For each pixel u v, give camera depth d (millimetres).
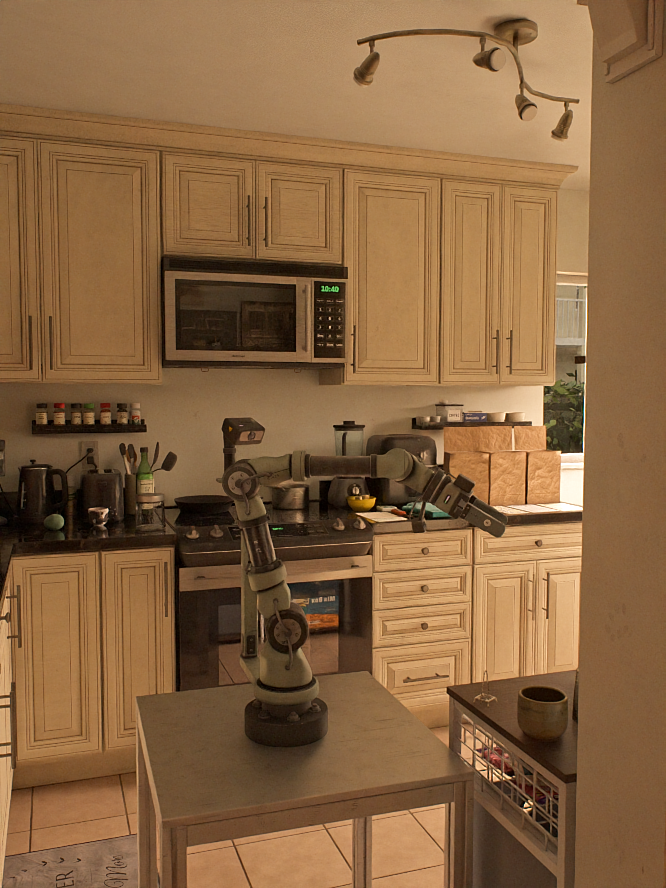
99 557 2894
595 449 1172
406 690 3312
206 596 2974
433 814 2749
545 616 3504
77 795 2875
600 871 1181
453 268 3617
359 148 3394
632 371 1094
